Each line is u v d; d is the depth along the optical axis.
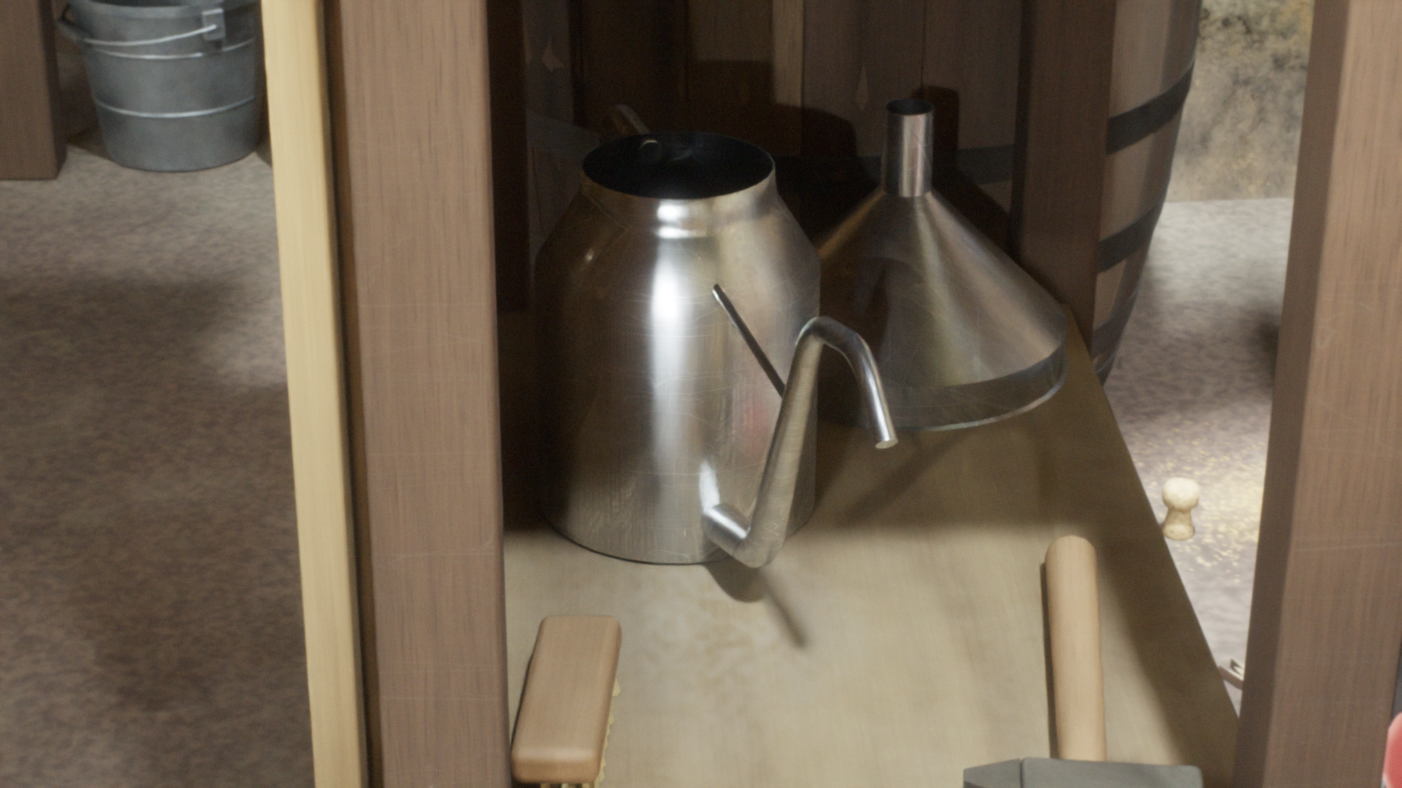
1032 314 1.936
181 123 2.921
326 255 1.196
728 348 1.652
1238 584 2.152
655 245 1.644
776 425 1.537
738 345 1.654
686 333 1.642
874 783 1.497
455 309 1.214
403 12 1.154
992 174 2.158
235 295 2.657
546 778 1.451
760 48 2.088
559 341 1.685
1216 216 2.848
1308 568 1.291
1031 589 1.689
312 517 1.252
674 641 1.632
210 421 2.409
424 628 1.285
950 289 1.904
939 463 1.843
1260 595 1.343
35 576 2.160
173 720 1.970
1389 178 1.206
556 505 1.741
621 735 1.540
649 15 2.104
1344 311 1.233
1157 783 1.425
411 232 1.197
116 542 2.210
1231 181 2.893
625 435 1.678
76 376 2.492
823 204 2.147
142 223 2.824
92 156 2.999
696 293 1.640
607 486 1.700
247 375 2.494
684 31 2.098
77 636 2.076
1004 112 2.137
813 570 1.710
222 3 2.863
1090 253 2.066
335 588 1.269
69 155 3.002
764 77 2.098
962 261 1.918
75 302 2.641
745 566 1.715
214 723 1.966
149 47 2.869
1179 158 2.878
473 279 1.208
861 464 1.841
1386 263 1.223
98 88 2.935
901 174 1.917
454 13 1.155
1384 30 1.175
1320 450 1.263
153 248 2.764
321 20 1.178
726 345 1.651
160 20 2.852
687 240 1.643
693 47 2.101
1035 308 1.944
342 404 1.249
